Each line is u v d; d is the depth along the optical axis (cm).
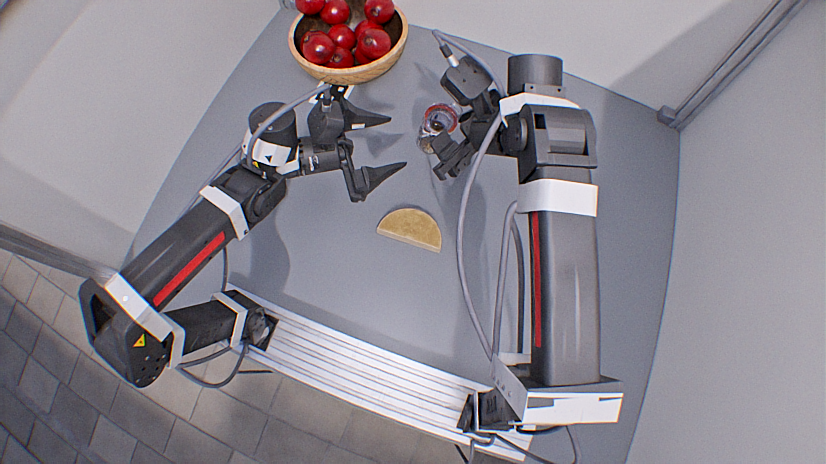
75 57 52.7
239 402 144.4
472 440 66.6
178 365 45.4
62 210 61.3
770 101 56.9
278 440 140.2
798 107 48.7
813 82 45.3
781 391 39.0
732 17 61.7
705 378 56.7
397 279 82.4
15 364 144.0
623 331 78.5
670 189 89.3
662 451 59.6
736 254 59.2
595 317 30.3
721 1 60.1
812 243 41.2
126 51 63.4
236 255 83.9
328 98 45.3
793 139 49.2
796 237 44.8
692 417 55.8
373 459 138.9
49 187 56.8
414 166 90.4
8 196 48.5
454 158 49.2
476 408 55.9
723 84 74.0
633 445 69.6
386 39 84.8
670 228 85.9
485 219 86.5
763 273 50.6
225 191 46.8
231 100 97.1
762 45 60.0
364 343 74.4
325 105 46.4
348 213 86.9
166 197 88.4
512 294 81.3
